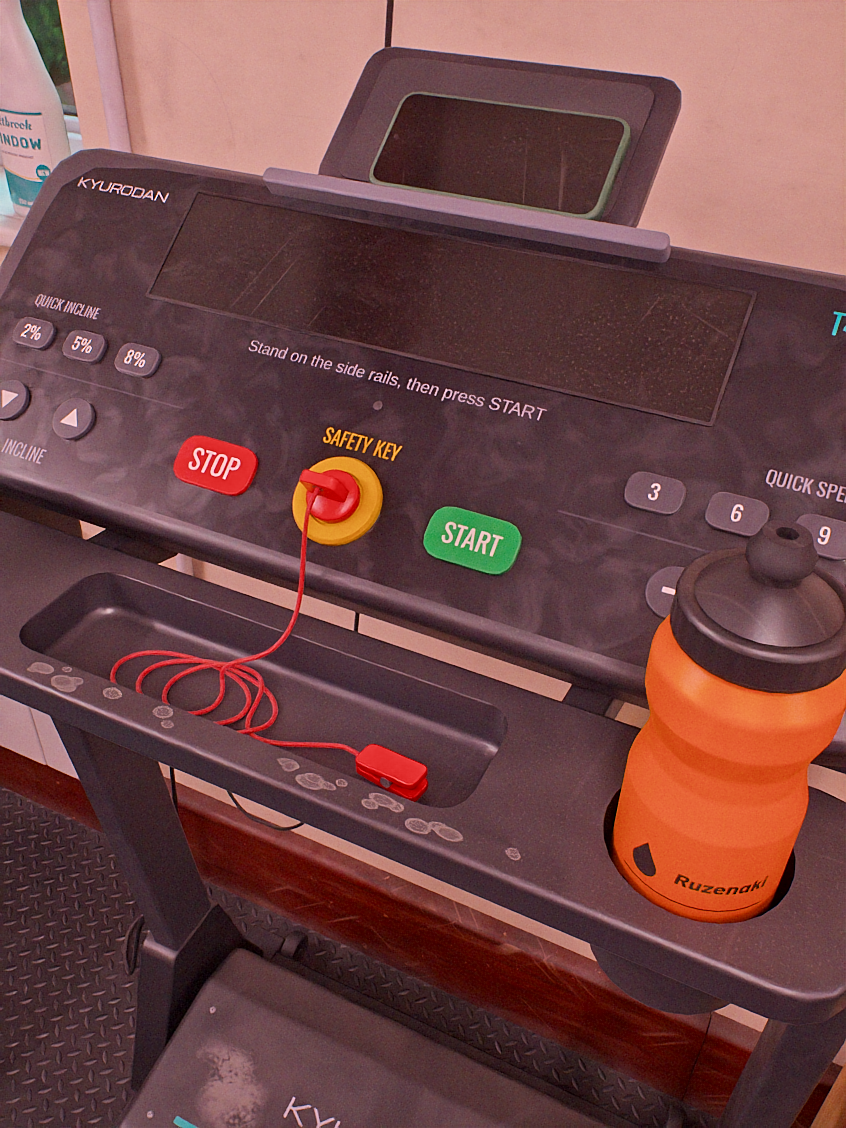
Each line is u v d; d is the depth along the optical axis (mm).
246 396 597
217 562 597
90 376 631
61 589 578
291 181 621
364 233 611
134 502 594
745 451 509
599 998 1367
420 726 538
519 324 564
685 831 393
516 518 529
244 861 1595
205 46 897
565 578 513
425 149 606
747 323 529
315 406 582
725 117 743
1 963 1560
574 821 452
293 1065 1214
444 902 1446
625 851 431
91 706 504
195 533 578
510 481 537
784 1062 755
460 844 440
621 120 577
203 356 614
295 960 1541
